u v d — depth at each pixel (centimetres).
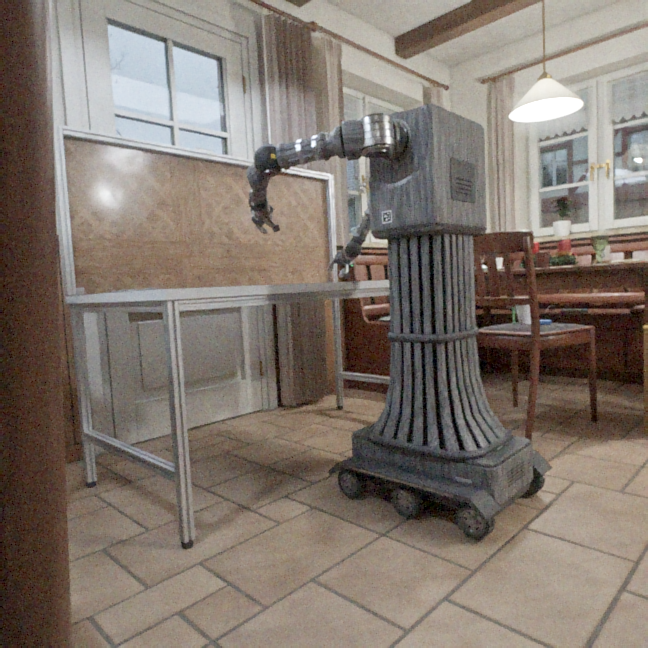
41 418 19.6
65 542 21.4
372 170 152.2
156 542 142.5
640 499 154.2
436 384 149.2
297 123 288.2
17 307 18.4
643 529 136.2
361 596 113.0
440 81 421.8
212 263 227.3
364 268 347.0
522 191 404.6
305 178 268.1
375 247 360.6
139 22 235.5
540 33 377.8
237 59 275.3
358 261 342.1
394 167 146.6
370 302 348.1
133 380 238.1
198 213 221.8
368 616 106.1
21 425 19.1
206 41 261.3
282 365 291.5
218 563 129.8
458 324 150.6
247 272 241.5
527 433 213.2
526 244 206.7
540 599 108.8
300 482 181.2
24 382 18.9
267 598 114.1
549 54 374.6
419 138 140.0
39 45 17.1
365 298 344.5
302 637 100.7
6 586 20.1
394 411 156.6
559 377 344.4
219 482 185.2
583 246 365.3
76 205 185.0
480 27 341.1
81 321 182.9
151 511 163.1
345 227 326.7
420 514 151.6
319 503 162.8
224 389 272.6
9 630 20.4
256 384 288.1
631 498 155.2
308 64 296.6
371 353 325.6
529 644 95.7
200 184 222.3
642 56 339.5
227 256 233.1
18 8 16.4
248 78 280.8
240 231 238.2
